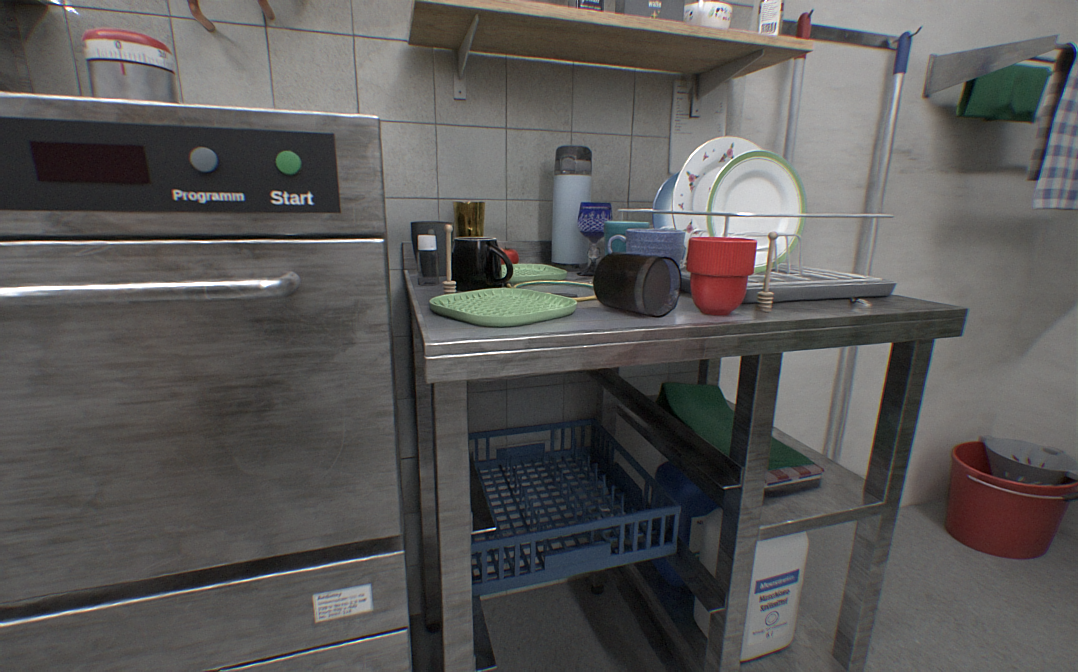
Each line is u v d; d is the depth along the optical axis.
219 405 0.467
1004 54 1.194
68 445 0.439
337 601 0.550
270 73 0.919
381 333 0.496
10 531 0.442
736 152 0.913
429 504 1.139
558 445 1.285
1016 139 1.514
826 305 0.742
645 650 1.187
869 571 0.867
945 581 1.420
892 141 1.319
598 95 1.103
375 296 0.486
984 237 1.573
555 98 1.077
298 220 0.450
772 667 0.927
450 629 0.639
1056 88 1.184
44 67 0.824
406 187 1.032
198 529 0.488
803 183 1.326
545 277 0.909
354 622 0.563
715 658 0.822
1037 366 1.686
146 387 0.446
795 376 1.478
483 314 0.614
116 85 0.416
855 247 1.429
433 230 0.904
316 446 0.503
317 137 0.439
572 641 1.208
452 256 0.812
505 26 0.851
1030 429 1.714
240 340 0.460
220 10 0.874
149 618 0.495
